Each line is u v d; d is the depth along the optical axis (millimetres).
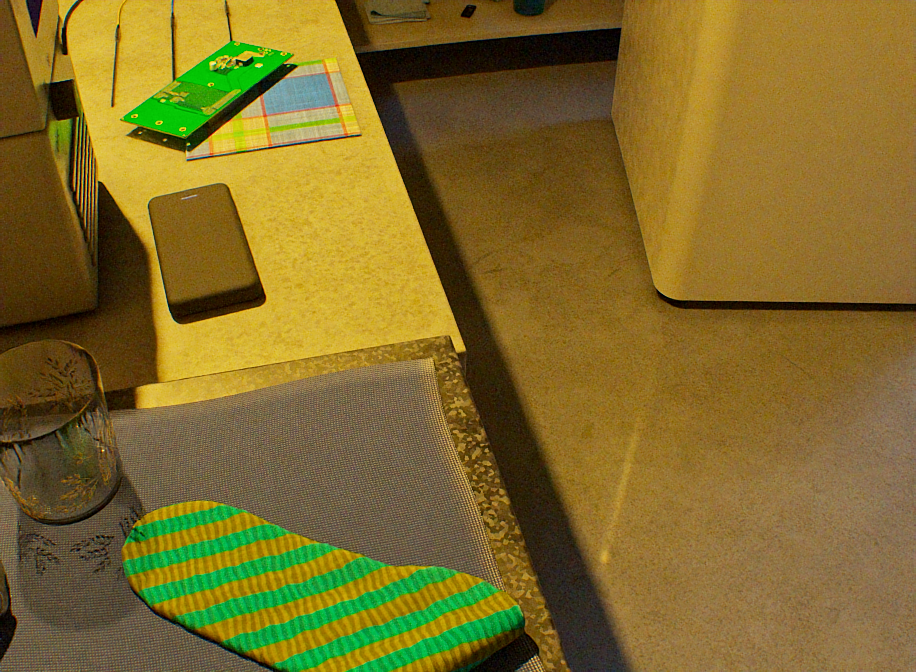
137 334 655
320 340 651
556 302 1878
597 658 1325
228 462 509
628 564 1441
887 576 1414
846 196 1661
